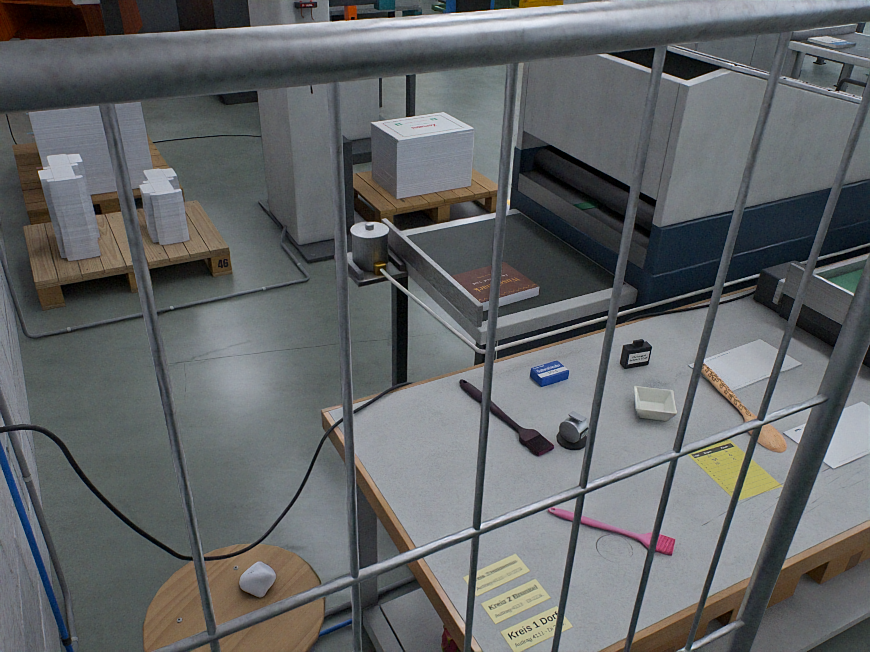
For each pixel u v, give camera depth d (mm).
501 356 2768
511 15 344
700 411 1570
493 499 1343
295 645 1376
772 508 1345
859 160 2137
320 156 3622
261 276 3569
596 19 360
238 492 2388
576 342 1777
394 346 2440
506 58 348
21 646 1383
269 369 2944
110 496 2363
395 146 3892
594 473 1406
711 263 2041
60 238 3324
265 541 2225
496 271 417
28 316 3222
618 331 1822
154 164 4355
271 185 3987
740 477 668
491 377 456
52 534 2232
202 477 2440
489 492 1357
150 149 4558
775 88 449
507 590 1180
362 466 1405
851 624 1811
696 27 388
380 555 2191
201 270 3602
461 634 1120
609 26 364
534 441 1459
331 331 3184
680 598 1178
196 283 3496
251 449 2557
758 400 1607
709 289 2066
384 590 2068
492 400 1582
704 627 1691
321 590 479
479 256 2156
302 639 1386
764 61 6003
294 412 2727
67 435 2596
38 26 6712
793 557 1253
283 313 3295
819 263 2277
